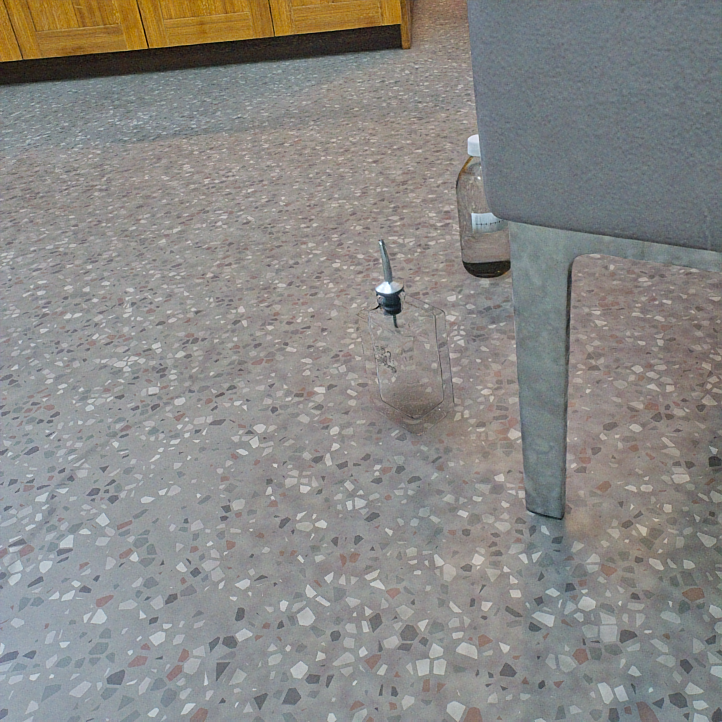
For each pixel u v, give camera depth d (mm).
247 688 639
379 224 1321
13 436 945
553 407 692
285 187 1500
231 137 1780
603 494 768
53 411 977
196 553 760
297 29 2242
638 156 538
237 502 810
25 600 739
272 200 1454
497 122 579
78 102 2151
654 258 588
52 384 1027
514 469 807
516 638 649
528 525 745
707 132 509
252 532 774
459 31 2386
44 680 668
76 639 697
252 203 1452
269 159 1637
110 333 1117
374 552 737
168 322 1125
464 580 701
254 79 2173
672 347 952
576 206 578
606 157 549
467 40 2285
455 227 1282
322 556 740
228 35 2256
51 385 1025
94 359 1065
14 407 994
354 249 1254
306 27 2239
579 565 702
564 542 724
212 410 943
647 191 546
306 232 1325
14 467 897
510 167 590
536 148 572
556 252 624
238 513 797
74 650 688
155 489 840
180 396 973
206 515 800
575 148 557
